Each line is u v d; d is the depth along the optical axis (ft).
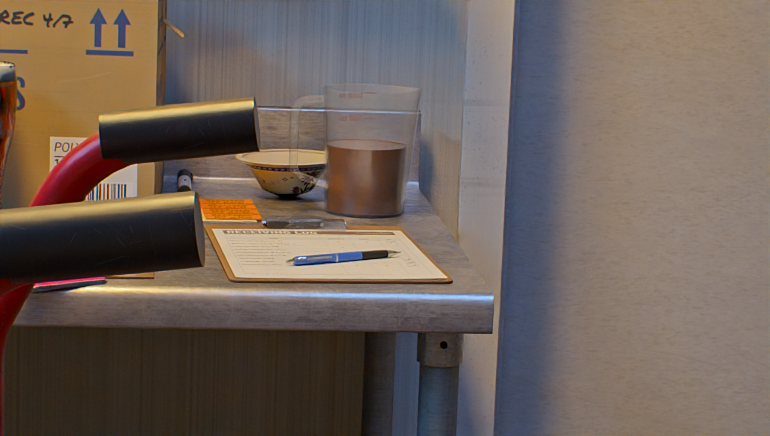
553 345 10.006
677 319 10.045
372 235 7.813
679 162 9.914
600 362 10.043
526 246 9.910
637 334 10.038
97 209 2.819
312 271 7.089
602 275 9.971
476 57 9.150
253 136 3.938
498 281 9.332
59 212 2.820
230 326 6.847
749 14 9.825
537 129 9.818
